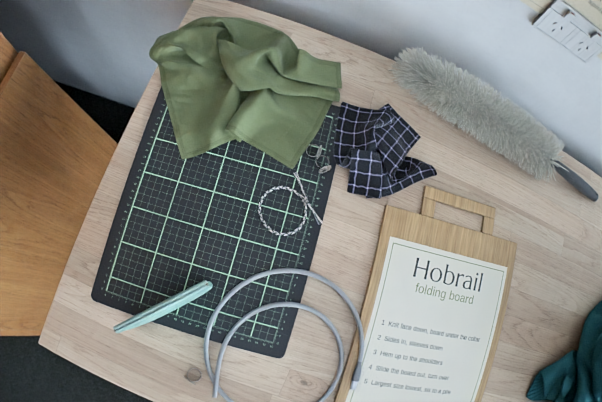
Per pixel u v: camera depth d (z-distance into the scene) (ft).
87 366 1.718
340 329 1.757
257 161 1.915
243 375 1.716
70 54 4.149
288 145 1.927
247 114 1.885
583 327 1.638
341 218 1.866
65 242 3.451
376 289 1.778
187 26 2.081
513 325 1.734
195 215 1.862
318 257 1.829
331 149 1.927
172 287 1.794
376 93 2.001
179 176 1.901
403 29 2.005
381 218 1.865
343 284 1.802
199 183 1.894
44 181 2.940
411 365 1.695
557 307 1.742
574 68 1.519
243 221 1.856
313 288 1.799
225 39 2.058
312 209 1.860
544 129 1.801
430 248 1.814
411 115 1.977
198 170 1.907
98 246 1.841
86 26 3.377
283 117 1.930
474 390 1.651
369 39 2.222
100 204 1.883
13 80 2.298
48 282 3.347
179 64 1.976
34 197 2.877
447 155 1.931
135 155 1.923
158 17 2.864
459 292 1.765
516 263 1.805
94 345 1.741
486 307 1.745
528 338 1.713
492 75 1.967
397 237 1.829
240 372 1.719
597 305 1.693
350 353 1.717
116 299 1.780
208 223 1.855
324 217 1.868
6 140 2.418
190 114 1.955
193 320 1.762
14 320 2.977
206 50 2.003
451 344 1.711
